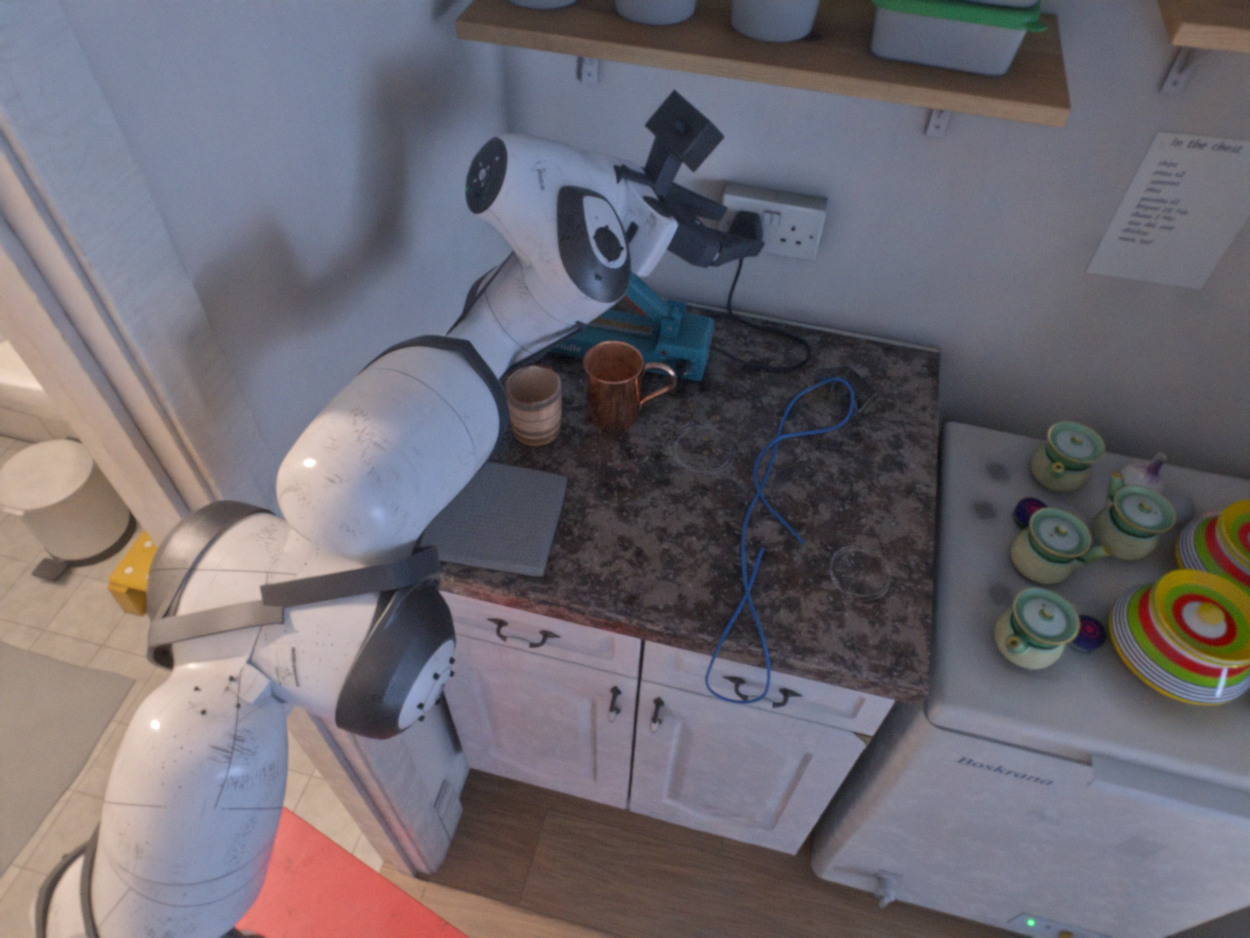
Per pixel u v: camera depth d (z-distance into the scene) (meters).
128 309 0.580
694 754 1.344
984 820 1.268
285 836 1.051
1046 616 1.022
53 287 0.561
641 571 1.084
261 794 0.544
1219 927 1.501
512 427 1.207
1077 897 1.405
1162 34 0.954
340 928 0.989
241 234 0.699
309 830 1.056
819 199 1.204
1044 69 0.877
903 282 1.280
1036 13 0.811
